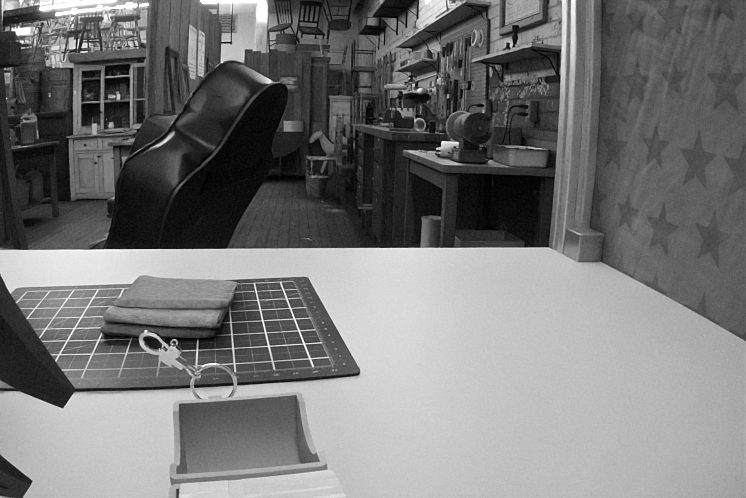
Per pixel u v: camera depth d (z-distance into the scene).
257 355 0.370
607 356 0.384
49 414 0.273
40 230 4.512
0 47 1.554
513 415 0.305
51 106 5.875
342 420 0.297
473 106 3.579
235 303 0.470
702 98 0.454
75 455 0.240
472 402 0.320
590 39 0.633
